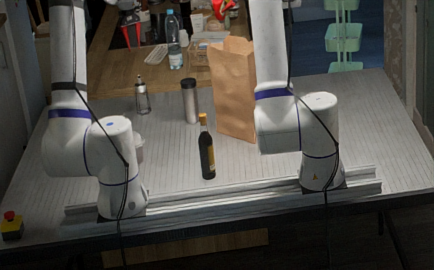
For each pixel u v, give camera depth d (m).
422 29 5.393
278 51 2.836
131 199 2.828
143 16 4.915
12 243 2.811
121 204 2.769
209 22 4.400
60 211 2.993
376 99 3.799
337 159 2.897
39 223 2.923
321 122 2.811
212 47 3.353
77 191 3.124
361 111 3.684
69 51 2.754
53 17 2.751
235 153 3.358
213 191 3.005
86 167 2.762
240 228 2.915
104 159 2.746
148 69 4.208
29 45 5.762
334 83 3.998
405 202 3.013
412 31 5.622
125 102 3.892
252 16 2.843
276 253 4.439
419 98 5.678
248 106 3.359
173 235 2.868
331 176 2.896
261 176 3.171
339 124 3.569
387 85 3.947
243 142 3.448
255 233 4.475
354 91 3.896
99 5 8.502
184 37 4.475
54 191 3.131
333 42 5.928
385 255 4.379
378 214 4.499
